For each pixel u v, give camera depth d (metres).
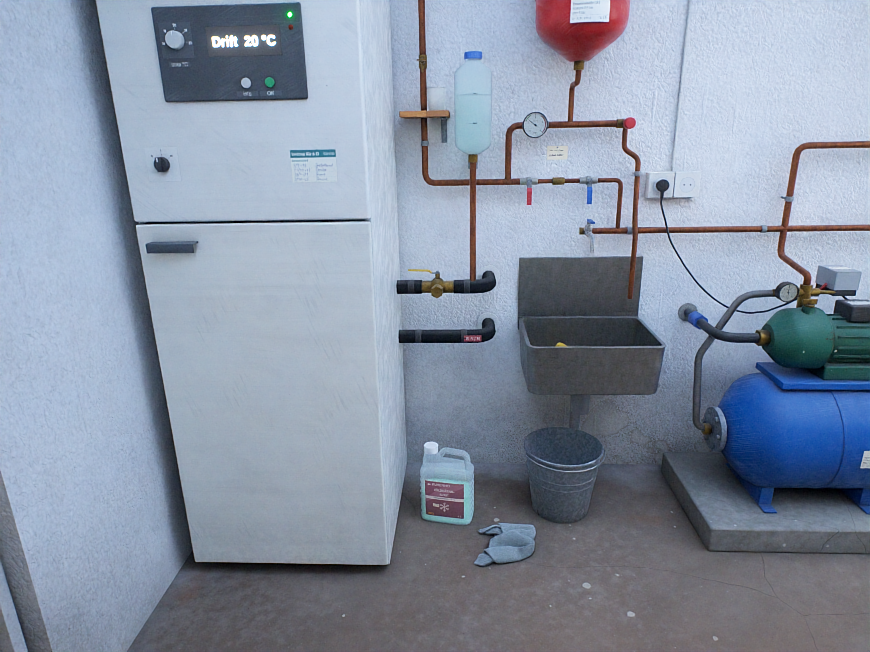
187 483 1.701
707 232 2.001
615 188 2.023
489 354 2.236
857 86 1.889
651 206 2.036
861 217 2.015
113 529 1.481
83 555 1.364
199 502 1.720
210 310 1.531
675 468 2.155
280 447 1.649
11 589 1.211
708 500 1.965
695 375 1.967
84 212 1.371
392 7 1.881
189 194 1.439
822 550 1.833
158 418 1.701
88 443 1.383
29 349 1.196
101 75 1.438
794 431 1.777
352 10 1.295
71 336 1.324
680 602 1.660
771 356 1.865
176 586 1.757
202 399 1.613
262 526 1.736
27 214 1.192
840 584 1.714
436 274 1.987
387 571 1.800
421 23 1.836
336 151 1.390
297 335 1.541
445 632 1.575
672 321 2.161
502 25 1.882
